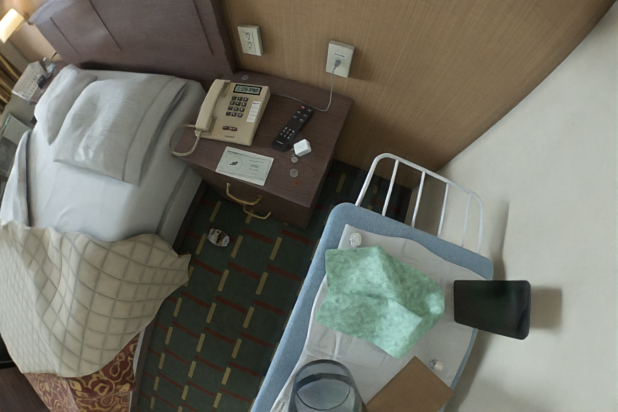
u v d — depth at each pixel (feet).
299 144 2.165
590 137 0.617
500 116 1.684
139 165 2.110
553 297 0.714
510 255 1.218
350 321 1.042
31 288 1.462
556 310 0.655
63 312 1.532
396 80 1.969
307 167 2.213
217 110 2.218
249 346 3.463
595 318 0.377
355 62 1.960
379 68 1.917
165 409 2.901
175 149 2.228
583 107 0.655
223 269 3.800
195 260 3.813
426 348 1.043
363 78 2.121
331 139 2.303
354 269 1.136
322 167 2.218
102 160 1.889
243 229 3.998
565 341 0.501
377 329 1.050
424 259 1.177
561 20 0.532
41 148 2.330
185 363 3.275
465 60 1.395
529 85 1.196
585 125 0.654
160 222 2.909
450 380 0.977
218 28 1.813
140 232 2.435
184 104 2.522
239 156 2.214
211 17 1.664
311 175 2.193
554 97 0.944
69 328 1.465
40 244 1.769
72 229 2.016
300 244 3.968
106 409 1.557
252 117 2.203
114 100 2.013
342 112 2.399
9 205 1.941
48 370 1.255
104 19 1.639
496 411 0.652
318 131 2.322
